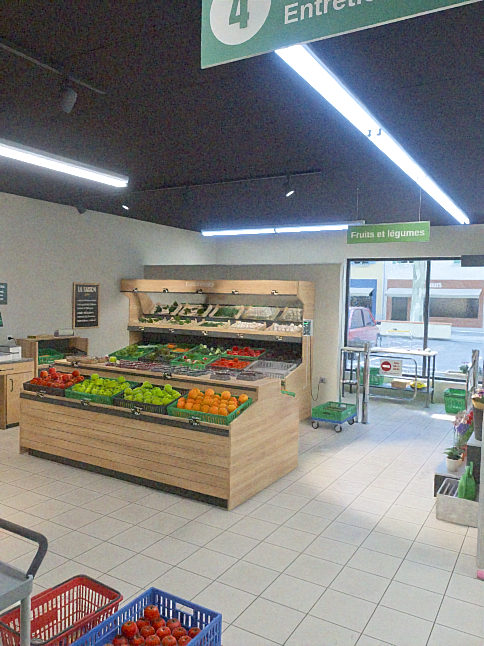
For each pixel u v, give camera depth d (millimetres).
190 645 2084
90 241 7910
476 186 5605
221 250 10829
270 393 4581
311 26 1261
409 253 8884
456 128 3744
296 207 7192
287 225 8854
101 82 3080
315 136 4013
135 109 3518
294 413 5043
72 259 7628
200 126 3839
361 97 3211
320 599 2939
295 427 5078
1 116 3730
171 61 2780
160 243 9327
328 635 2627
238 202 6917
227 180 5536
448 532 3831
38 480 4678
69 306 7620
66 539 3576
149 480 4567
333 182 5582
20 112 3636
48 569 3185
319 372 7380
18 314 6892
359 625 2713
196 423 4178
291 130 3879
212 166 5024
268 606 2860
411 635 2643
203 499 4274
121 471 4645
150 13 2310
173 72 2917
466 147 4199
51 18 2373
